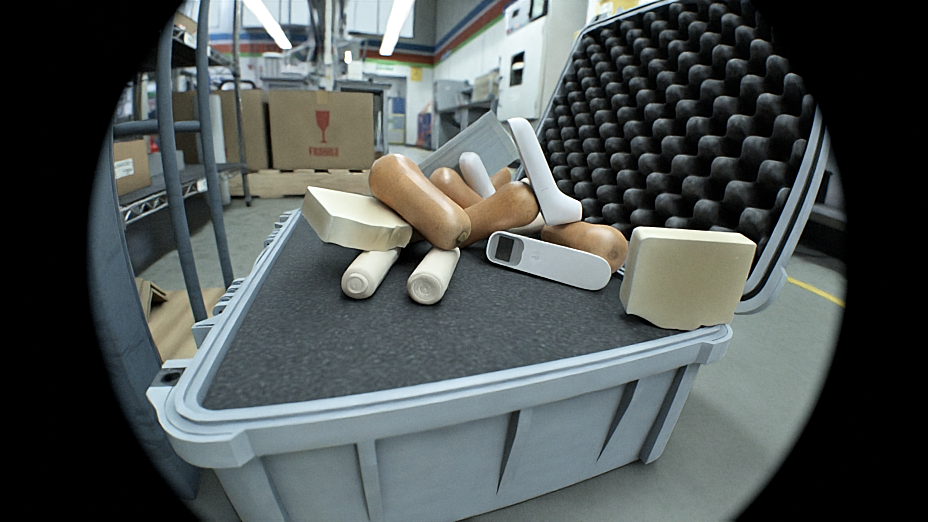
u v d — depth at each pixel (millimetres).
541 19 2937
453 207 319
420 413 170
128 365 180
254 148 1400
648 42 460
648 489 276
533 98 3200
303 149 1472
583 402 229
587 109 567
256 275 304
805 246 1231
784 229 246
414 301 290
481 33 6464
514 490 249
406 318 262
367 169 1598
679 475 288
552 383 195
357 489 193
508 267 383
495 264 389
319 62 8951
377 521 211
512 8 3538
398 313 269
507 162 521
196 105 1146
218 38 7967
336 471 182
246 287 273
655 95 429
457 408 177
